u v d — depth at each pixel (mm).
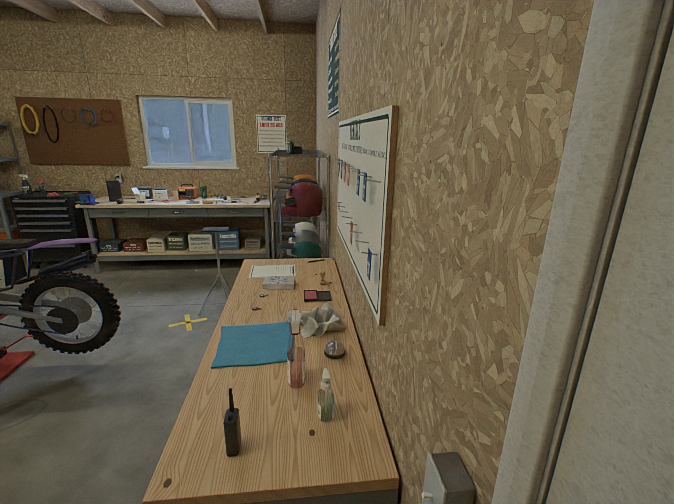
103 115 4512
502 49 437
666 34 246
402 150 858
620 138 271
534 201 382
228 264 4936
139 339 3108
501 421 452
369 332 1304
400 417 913
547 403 351
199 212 4449
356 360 1359
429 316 697
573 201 310
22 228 4404
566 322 324
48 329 2624
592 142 290
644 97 259
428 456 569
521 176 403
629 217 275
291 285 1975
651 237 258
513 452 404
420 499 768
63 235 4485
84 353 2896
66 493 1776
